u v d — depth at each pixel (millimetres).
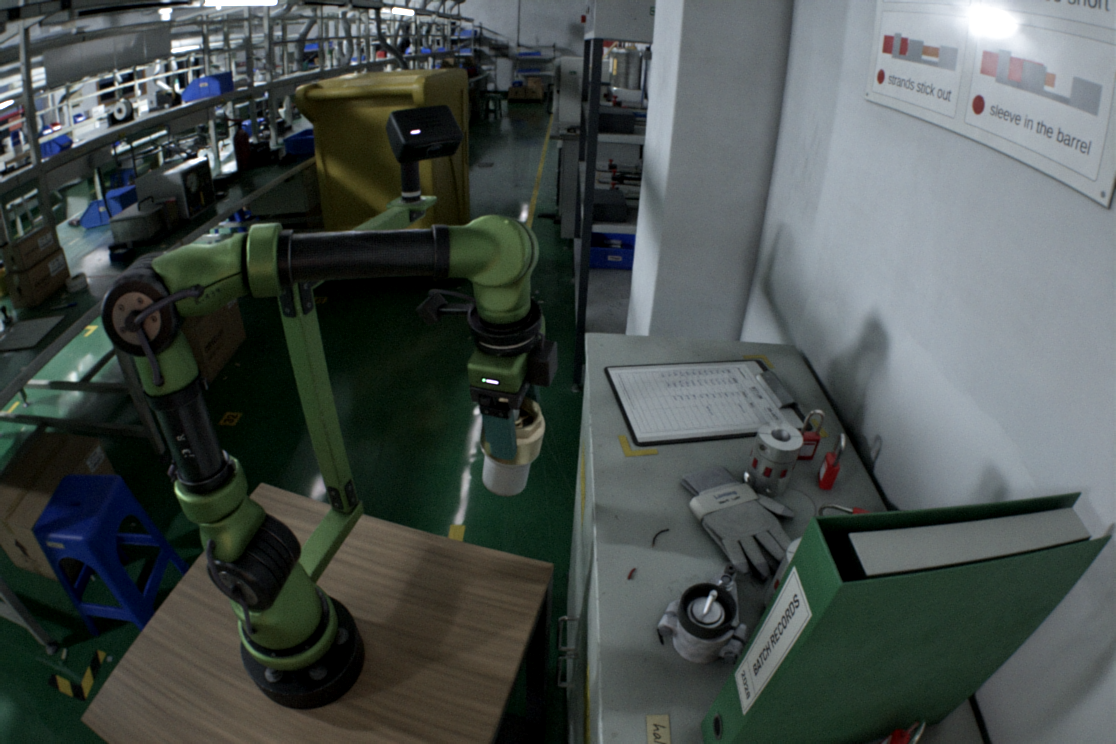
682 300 1537
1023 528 323
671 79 1249
